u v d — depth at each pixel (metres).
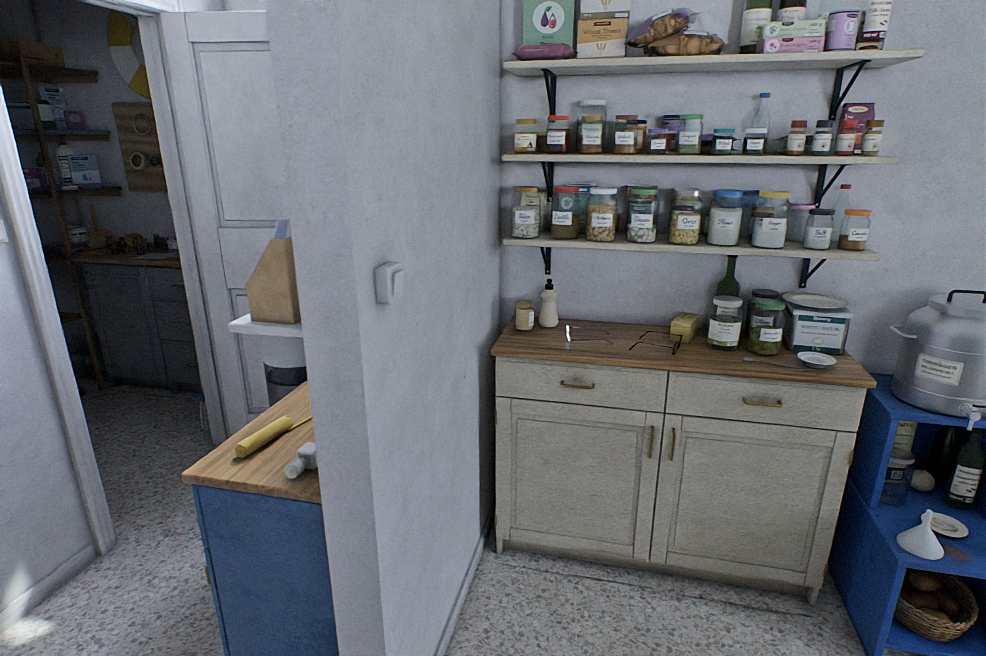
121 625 1.871
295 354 1.946
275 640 1.391
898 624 1.764
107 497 2.533
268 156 2.423
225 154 2.430
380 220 1.106
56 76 3.495
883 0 1.491
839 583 1.996
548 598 1.979
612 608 1.936
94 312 3.476
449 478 1.711
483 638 1.821
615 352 1.844
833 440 1.735
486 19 1.743
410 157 1.231
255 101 2.355
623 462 1.924
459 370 1.732
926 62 1.687
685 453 1.862
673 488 1.909
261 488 1.247
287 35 0.916
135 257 3.272
